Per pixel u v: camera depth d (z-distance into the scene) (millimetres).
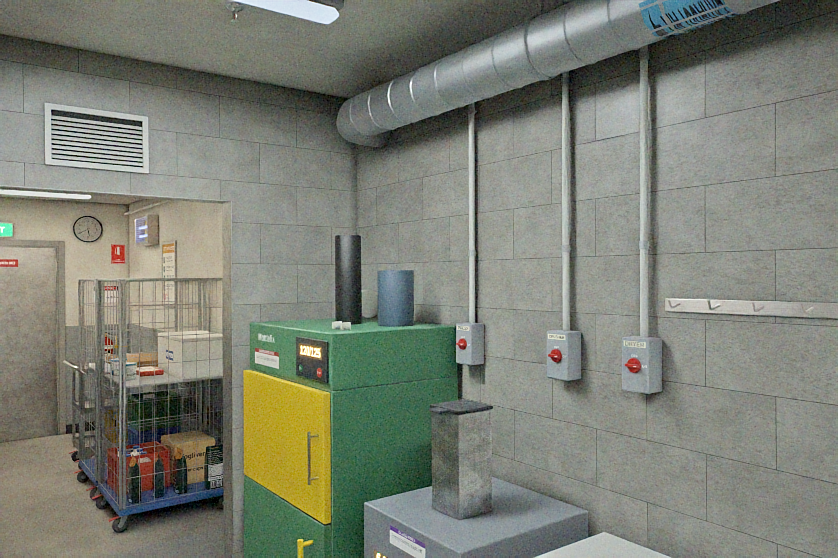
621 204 2193
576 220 2347
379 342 2597
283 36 2638
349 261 2917
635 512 2159
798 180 1748
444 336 2793
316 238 3437
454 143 2895
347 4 2332
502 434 2661
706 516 1962
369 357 2570
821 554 1711
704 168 1958
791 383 1765
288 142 3343
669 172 2050
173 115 3007
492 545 2007
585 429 2321
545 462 2475
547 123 2455
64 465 6108
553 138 2432
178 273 6187
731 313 1889
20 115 2654
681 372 2022
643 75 2082
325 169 3468
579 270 2338
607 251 2240
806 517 1739
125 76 2886
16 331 7070
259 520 2947
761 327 1827
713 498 1943
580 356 2325
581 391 2334
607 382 2244
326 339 2500
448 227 2932
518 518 2201
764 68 1817
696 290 1980
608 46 1943
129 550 4193
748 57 1853
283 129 3327
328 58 2904
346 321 2916
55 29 2566
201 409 5546
